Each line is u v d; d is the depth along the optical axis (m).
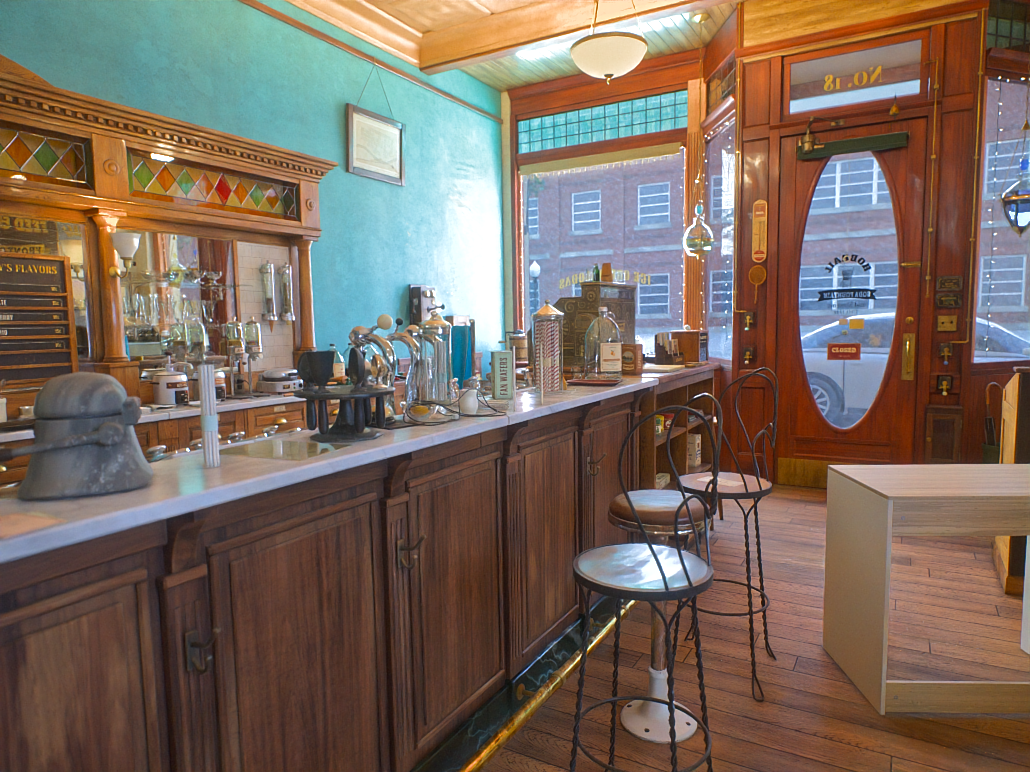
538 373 2.593
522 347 7.071
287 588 1.443
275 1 4.720
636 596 1.558
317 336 5.161
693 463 4.204
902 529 2.263
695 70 6.301
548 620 2.526
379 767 1.733
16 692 1.005
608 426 2.970
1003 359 7.407
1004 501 2.237
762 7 5.239
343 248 5.365
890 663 2.675
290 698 1.461
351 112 5.318
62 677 1.060
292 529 1.459
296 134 4.920
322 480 1.513
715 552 3.984
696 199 6.370
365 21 5.398
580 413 2.698
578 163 6.925
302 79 4.950
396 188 5.888
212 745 1.285
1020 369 3.189
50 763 1.049
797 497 5.173
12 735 1.002
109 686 1.124
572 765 1.726
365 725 1.671
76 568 1.068
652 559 1.763
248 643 1.361
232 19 4.431
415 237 6.136
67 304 3.555
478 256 7.037
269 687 1.411
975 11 4.581
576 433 2.676
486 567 2.134
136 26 3.891
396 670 1.749
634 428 1.520
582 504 2.735
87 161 3.544
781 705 2.398
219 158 4.145
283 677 1.442
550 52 6.241
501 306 7.466
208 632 1.294
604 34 3.744
